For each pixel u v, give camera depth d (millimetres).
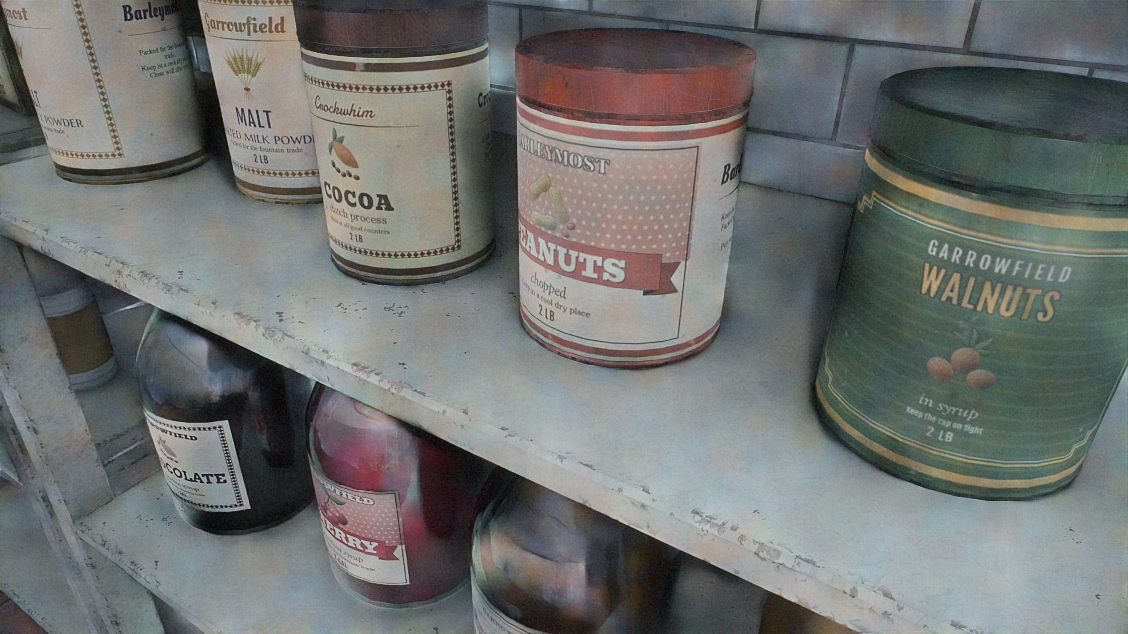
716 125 337
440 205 447
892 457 316
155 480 862
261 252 507
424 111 417
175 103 620
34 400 737
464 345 407
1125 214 245
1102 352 274
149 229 538
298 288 462
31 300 709
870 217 301
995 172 251
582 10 665
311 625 695
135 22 575
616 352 384
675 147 332
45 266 935
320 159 450
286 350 413
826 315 441
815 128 595
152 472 874
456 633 690
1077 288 258
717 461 326
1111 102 278
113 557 773
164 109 613
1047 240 252
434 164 434
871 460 325
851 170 594
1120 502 308
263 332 420
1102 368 279
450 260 467
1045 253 254
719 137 341
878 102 297
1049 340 269
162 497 838
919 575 273
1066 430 292
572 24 674
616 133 328
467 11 411
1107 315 265
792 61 584
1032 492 307
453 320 430
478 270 487
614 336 379
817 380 363
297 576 745
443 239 458
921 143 268
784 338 418
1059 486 311
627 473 319
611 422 349
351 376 388
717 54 350
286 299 449
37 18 551
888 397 309
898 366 301
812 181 614
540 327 402
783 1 569
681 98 321
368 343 407
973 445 296
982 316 272
